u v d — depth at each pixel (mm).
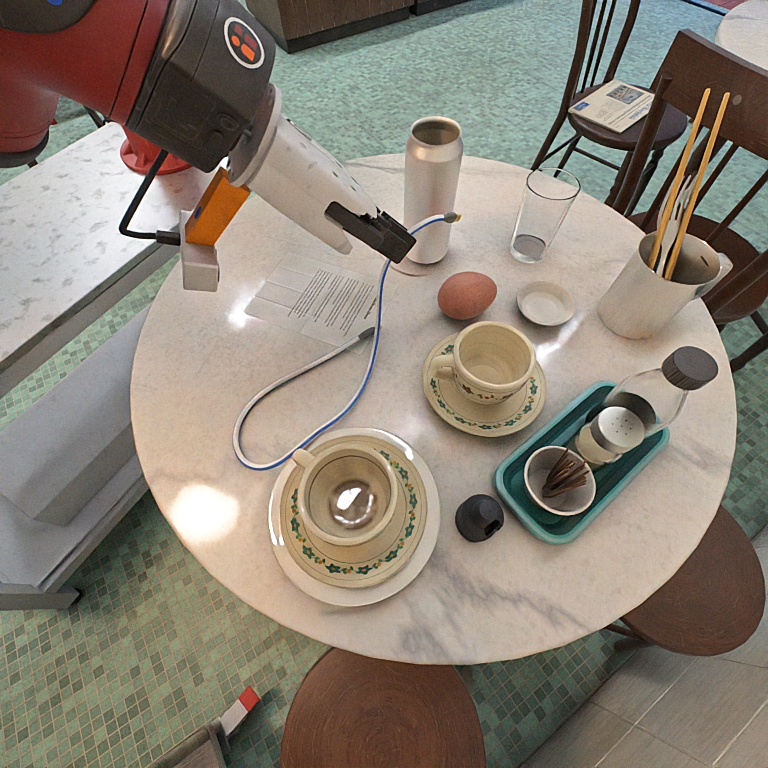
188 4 193
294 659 950
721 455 415
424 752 528
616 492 377
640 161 777
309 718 546
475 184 643
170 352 487
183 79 208
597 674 929
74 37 193
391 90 2275
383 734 537
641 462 392
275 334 499
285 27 2373
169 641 971
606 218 599
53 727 894
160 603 1011
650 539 375
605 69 2365
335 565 345
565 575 361
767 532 1044
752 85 558
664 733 665
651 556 368
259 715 899
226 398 455
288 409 447
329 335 497
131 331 1127
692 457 414
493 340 429
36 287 686
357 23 2597
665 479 403
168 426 438
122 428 979
